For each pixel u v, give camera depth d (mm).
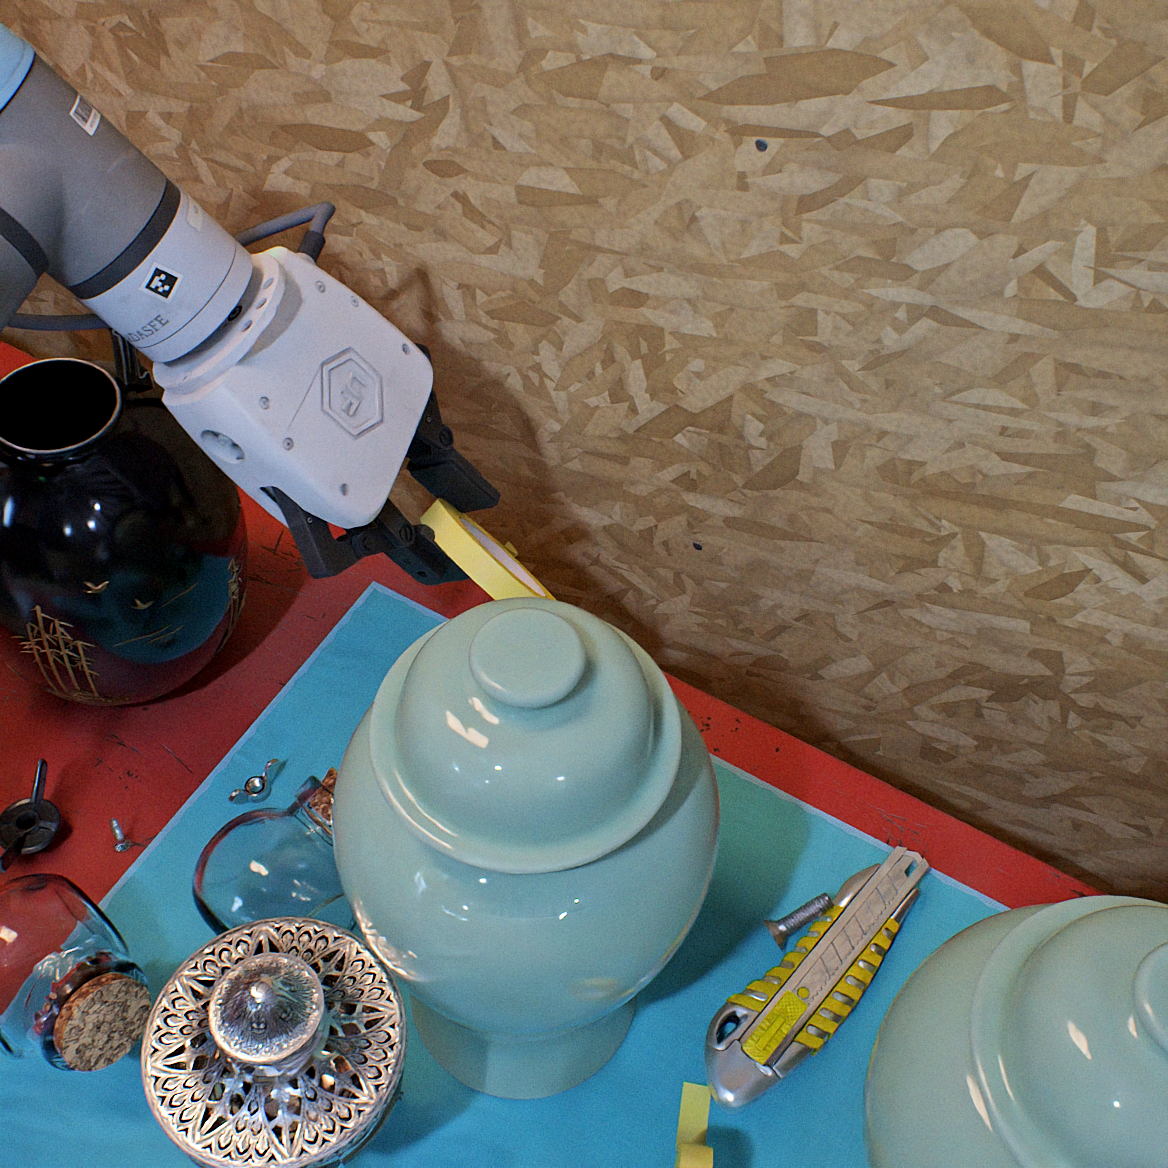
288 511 721
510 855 561
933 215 711
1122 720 886
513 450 1002
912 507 851
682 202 781
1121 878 991
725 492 922
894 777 1041
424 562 770
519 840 562
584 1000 616
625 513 988
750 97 717
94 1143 746
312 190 923
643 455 937
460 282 912
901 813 869
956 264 723
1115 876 993
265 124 903
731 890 836
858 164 712
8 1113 753
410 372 750
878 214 726
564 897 584
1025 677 902
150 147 974
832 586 933
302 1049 607
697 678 1079
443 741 553
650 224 803
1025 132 659
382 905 602
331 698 895
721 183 760
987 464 801
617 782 562
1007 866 853
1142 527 778
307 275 710
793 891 837
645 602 1046
